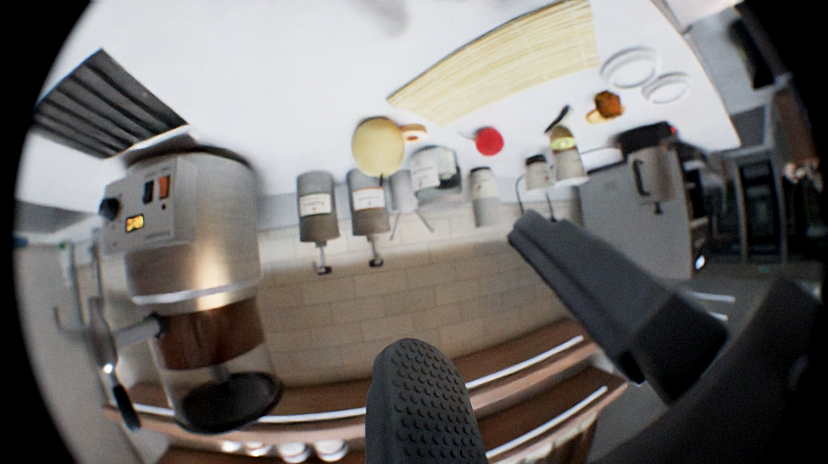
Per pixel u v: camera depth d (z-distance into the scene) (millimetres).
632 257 590
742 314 1601
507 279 756
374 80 225
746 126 1158
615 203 632
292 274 596
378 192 517
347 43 162
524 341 722
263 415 271
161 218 181
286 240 594
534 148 497
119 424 323
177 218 192
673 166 410
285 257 593
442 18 146
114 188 153
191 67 117
